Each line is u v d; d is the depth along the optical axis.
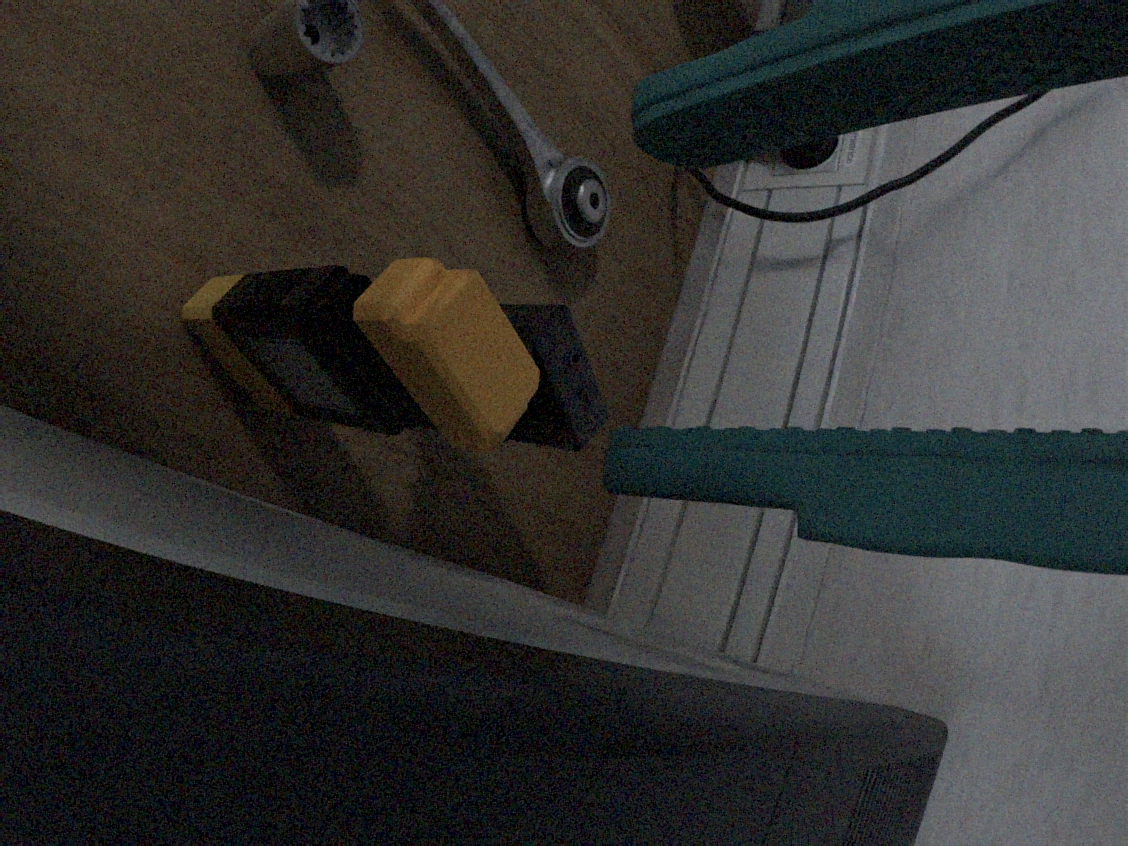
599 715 0.072
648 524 0.429
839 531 0.097
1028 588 0.335
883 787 0.175
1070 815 0.283
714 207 0.547
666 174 0.506
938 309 0.414
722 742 0.092
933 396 0.400
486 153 0.381
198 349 0.281
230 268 0.287
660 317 0.520
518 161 0.400
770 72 0.114
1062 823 0.284
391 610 0.091
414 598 0.109
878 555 0.390
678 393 0.450
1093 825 0.275
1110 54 0.085
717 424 0.425
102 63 0.234
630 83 0.465
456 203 0.371
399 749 0.051
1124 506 0.070
